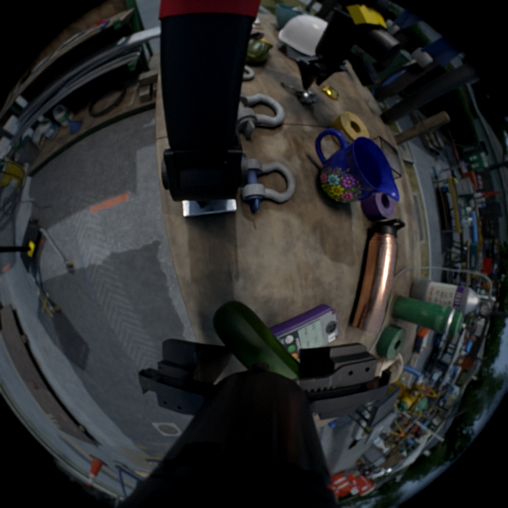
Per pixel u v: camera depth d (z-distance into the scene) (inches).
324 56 5.90
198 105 3.11
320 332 11.03
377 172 9.22
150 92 31.94
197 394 3.01
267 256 11.47
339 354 3.53
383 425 32.96
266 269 11.48
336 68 7.40
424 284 13.52
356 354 3.39
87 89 23.58
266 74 11.09
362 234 13.22
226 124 3.75
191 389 3.36
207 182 5.31
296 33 7.82
